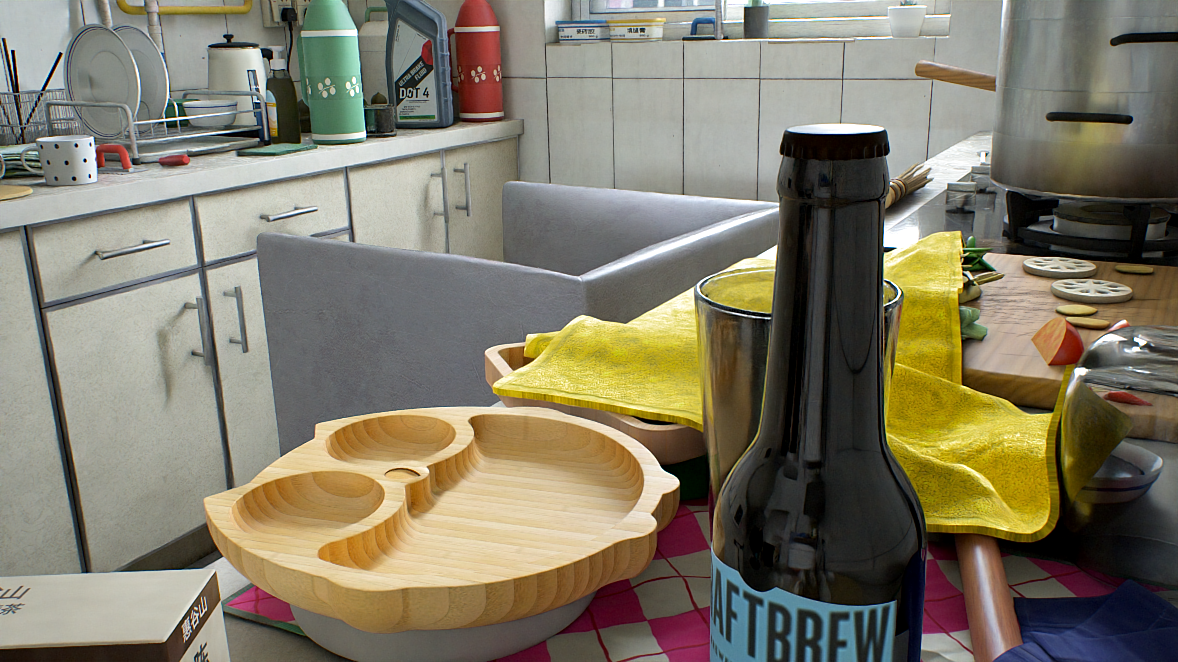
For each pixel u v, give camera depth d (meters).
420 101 2.619
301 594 0.398
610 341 0.622
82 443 1.818
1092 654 0.400
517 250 2.206
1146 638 0.413
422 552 0.435
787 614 0.253
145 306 1.895
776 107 2.505
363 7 3.037
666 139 2.669
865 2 2.509
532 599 0.392
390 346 1.610
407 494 0.468
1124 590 0.443
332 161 2.238
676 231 1.941
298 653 0.438
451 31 2.810
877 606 0.251
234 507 0.453
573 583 0.399
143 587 0.313
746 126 2.554
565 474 0.506
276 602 0.473
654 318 0.886
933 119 2.335
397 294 1.574
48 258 1.722
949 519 0.485
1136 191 1.040
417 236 2.553
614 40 2.695
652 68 2.638
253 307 2.119
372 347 1.634
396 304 1.580
